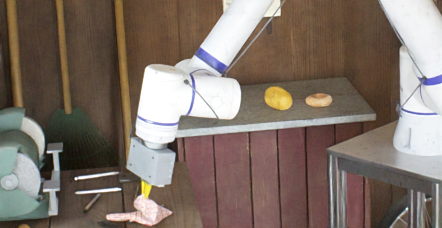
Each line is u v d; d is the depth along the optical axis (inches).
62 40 149.70
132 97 154.58
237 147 141.28
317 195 144.58
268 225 144.21
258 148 141.80
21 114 112.23
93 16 151.31
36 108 152.43
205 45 111.00
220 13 154.42
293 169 143.25
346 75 159.54
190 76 105.57
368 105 145.85
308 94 151.57
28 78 151.39
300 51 157.59
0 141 107.15
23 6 149.29
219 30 110.87
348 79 159.72
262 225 144.06
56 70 151.88
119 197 112.54
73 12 150.70
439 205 115.94
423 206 138.13
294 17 156.43
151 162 104.55
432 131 121.96
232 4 111.55
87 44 151.94
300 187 143.93
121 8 148.61
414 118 122.43
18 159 102.46
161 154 104.02
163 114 103.78
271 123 140.35
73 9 150.62
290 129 142.07
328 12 157.17
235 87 106.61
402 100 123.61
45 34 150.61
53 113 153.01
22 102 145.63
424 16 111.19
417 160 120.58
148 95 103.76
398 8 110.63
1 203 102.42
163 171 104.66
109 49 152.63
